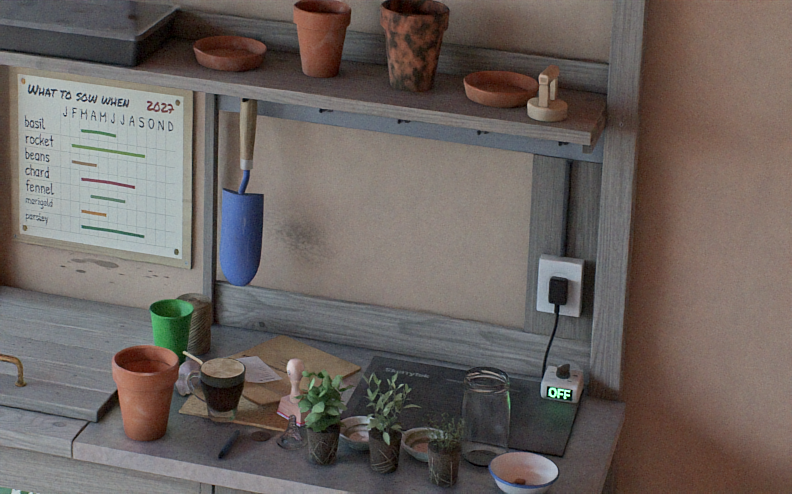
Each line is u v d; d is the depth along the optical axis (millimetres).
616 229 3641
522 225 3770
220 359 3562
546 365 3784
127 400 3432
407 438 3480
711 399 3753
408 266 3848
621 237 3642
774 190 3632
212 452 3431
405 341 3847
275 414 3569
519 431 3561
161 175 3928
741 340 3712
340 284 3894
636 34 3549
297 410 3533
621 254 3650
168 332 3658
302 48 3630
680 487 3810
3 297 4004
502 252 3793
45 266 4051
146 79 3613
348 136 3819
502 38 3697
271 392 3628
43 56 3661
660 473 3813
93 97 3927
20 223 4032
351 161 3829
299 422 3530
